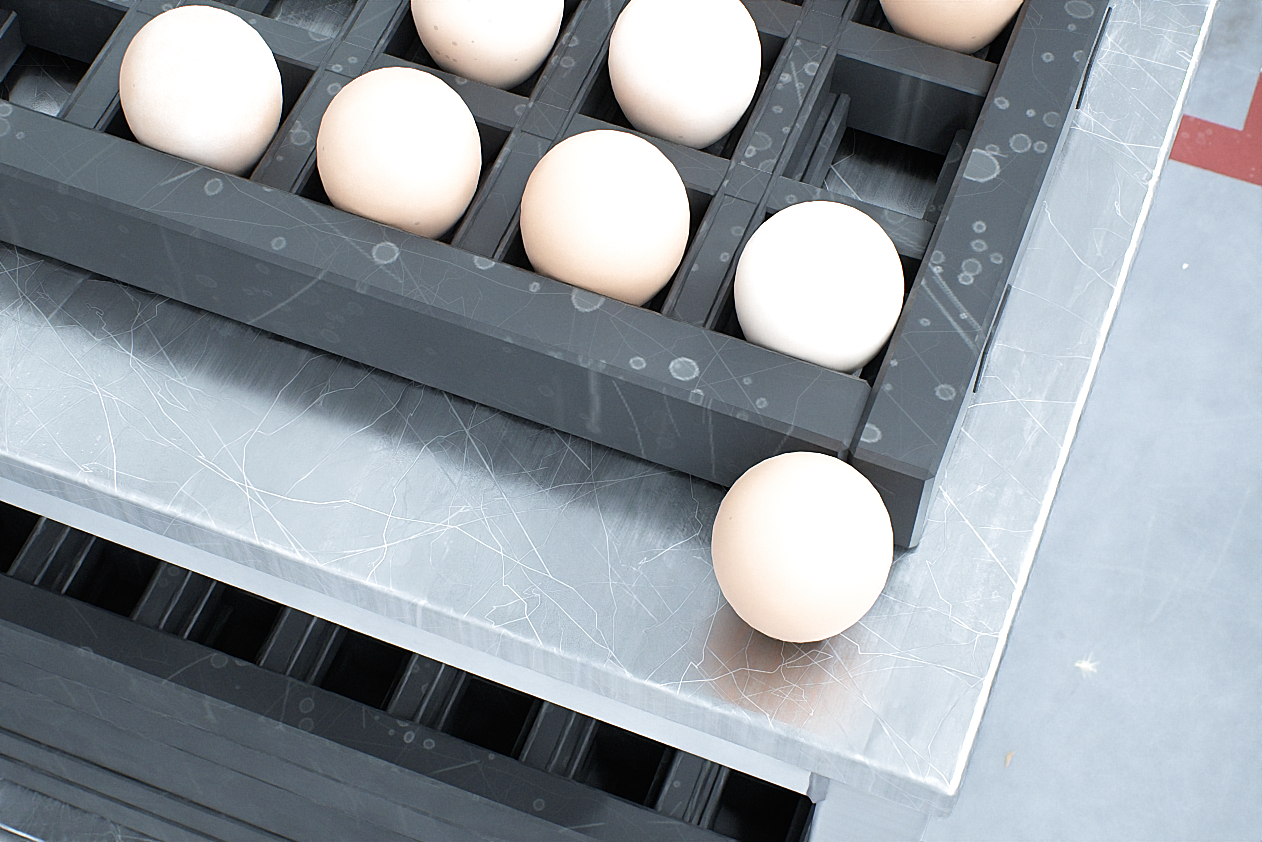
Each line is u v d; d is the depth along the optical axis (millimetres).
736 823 934
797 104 591
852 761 526
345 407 577
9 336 589
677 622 544
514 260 576
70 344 587
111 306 594
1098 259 603
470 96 592
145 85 564
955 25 597
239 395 579
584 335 541
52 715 985
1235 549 1523
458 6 582
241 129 572
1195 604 1500
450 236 585
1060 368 584
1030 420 575
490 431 573
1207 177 1697
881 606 546
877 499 509
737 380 534
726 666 537
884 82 603
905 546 552
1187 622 1493
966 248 555
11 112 579
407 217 562
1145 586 1508
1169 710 1458
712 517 559
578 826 850
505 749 952
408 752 866
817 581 497
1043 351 587
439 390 580
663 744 920
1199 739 1447
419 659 897
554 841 863
